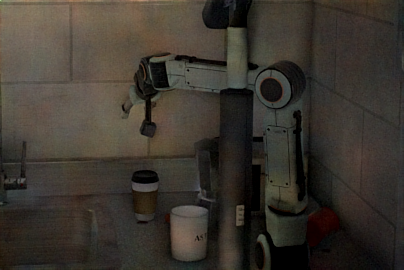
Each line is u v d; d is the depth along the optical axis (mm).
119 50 2251
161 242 1923
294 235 1422
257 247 1458
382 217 1829
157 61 1492
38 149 2253
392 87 1770
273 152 1407
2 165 2169
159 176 2291
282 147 1396
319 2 2244
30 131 2245
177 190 2302
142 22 2250
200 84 1459
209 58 2285
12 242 2143
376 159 1860
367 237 1916
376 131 1859
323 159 2222
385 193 1811
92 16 2231
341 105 2082
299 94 1389
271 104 1380
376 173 1861
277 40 2304
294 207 1406
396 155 1752
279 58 2310
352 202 2011
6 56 2214
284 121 1384
